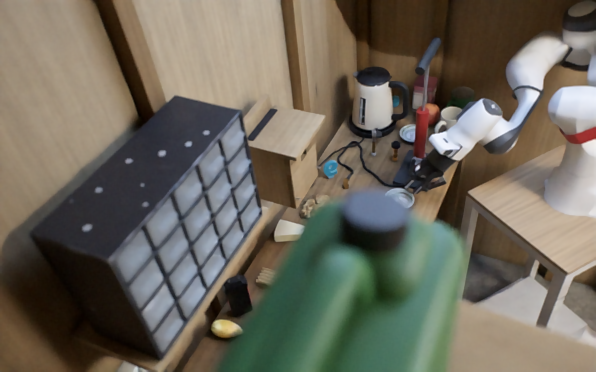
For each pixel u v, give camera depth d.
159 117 1.073
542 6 1.831
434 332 0.352
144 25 1.069
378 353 0.339
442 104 2.152
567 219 1.686
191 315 1.091
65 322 1.080
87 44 0.957
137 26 0.997
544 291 2.270
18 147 0.885
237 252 1.200
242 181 1.142
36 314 1.009
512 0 1.856
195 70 1.249
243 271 1.747
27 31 0.853
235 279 1.459
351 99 2.291
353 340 0.347
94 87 0.993
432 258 0.386
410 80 2.222
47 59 0.894
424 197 1.809
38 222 0.957
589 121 1.486
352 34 2.107
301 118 1.462
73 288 0.970
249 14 1.401
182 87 1.220
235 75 1.409
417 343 0.343
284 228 1.730
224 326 1.483
